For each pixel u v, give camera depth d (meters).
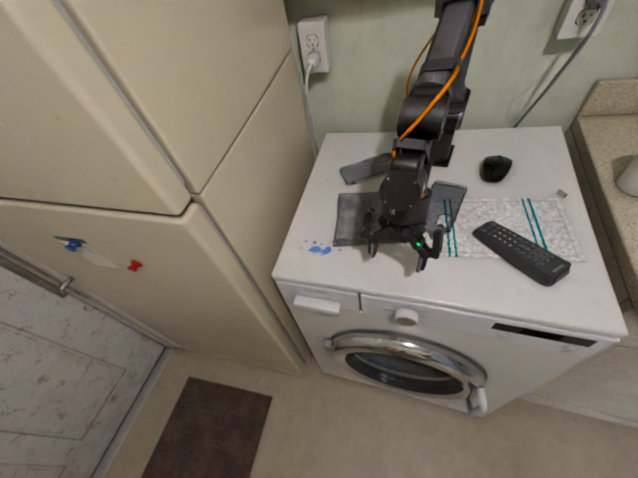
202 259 0.626
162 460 1.351
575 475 1.121
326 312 0.739
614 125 0.832
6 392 1.037
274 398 1.414
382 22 0.825
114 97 0.389
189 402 1.468
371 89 0.963
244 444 1.325
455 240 0.685
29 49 0.323
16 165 0.511
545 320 0.562
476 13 0.436
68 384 1.216
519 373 0.784
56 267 0.922
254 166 0.729
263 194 0.789
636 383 0.854
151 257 0.686
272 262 0.893
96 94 0.369
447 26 0.452
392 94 0.959
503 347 0.693
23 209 0.644
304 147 1.054
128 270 0.794
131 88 0.410
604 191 0.719
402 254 0.690
